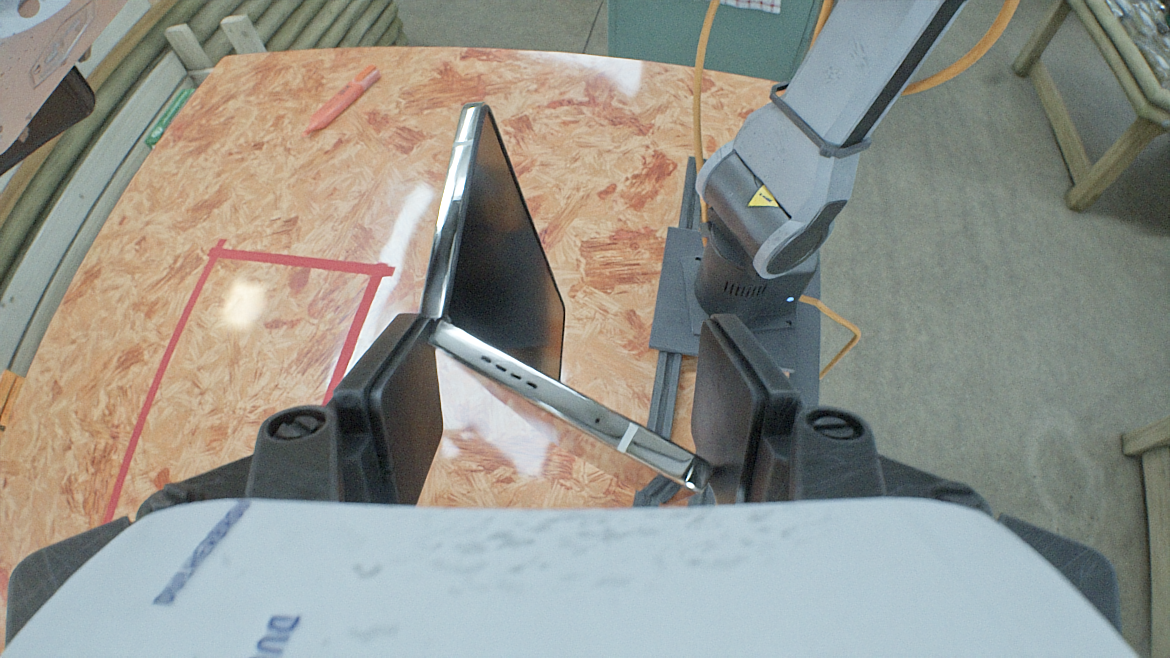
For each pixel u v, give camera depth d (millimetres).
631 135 582
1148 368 1378
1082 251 1582
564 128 589
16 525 399
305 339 486
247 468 70
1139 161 1813
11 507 407
